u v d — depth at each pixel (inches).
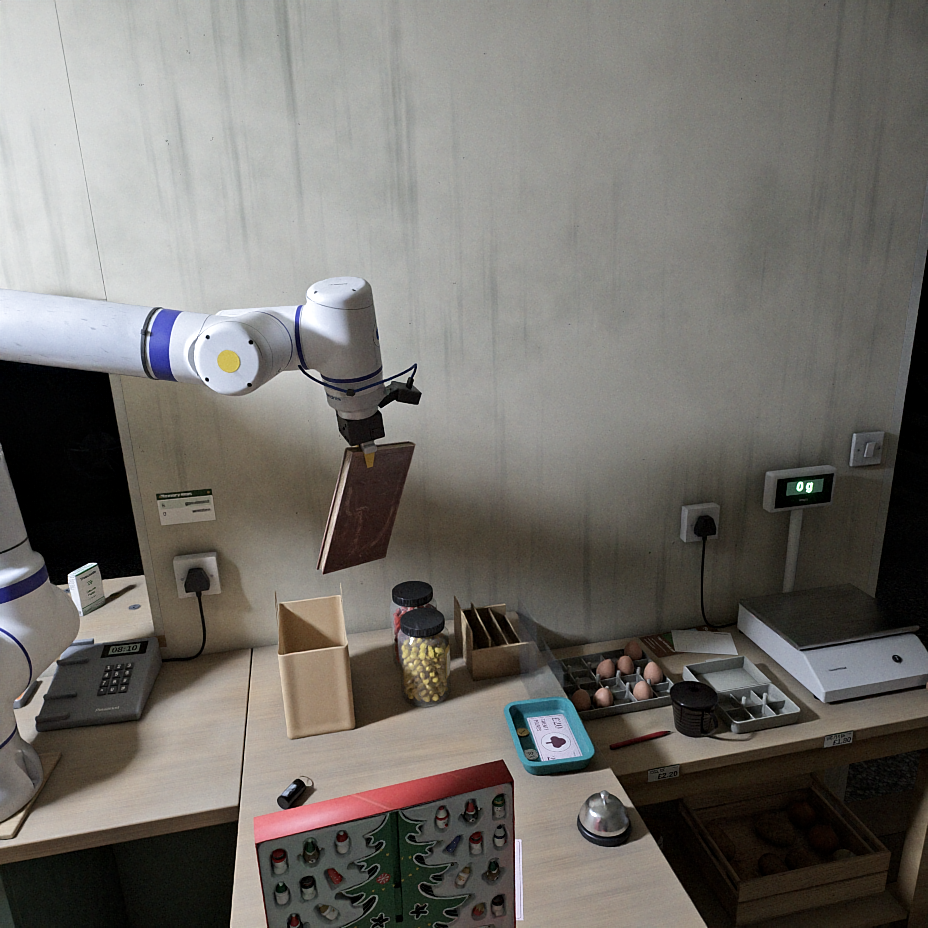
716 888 71.94
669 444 69.76
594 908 39.88
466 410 64.40
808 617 69.41
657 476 70.47
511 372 64.29
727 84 61.20
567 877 41.83
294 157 55.67
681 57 59.76
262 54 53.27
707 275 65.68
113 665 60.09
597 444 68.11
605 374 66.28
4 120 51.03
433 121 57.07
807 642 65.32
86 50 50.90
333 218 57.51
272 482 62.47
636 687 63.58
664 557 73.31
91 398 212.38
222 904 73.13
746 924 69.14
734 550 74.91
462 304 61.65
